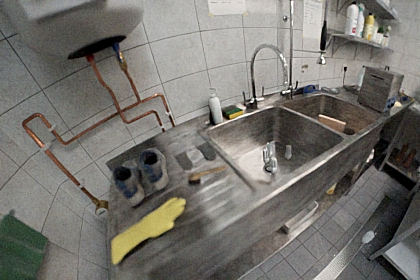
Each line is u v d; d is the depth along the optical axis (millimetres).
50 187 432
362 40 821
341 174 874
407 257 878
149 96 606
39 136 346
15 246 180
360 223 1355
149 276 363
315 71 1106
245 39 678
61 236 410
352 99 1119
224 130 891
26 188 303
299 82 1098
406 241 958
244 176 563
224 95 847
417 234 975
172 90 658
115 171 476
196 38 553
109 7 171
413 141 1586
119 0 177
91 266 508
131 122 578
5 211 206
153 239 424
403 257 885
